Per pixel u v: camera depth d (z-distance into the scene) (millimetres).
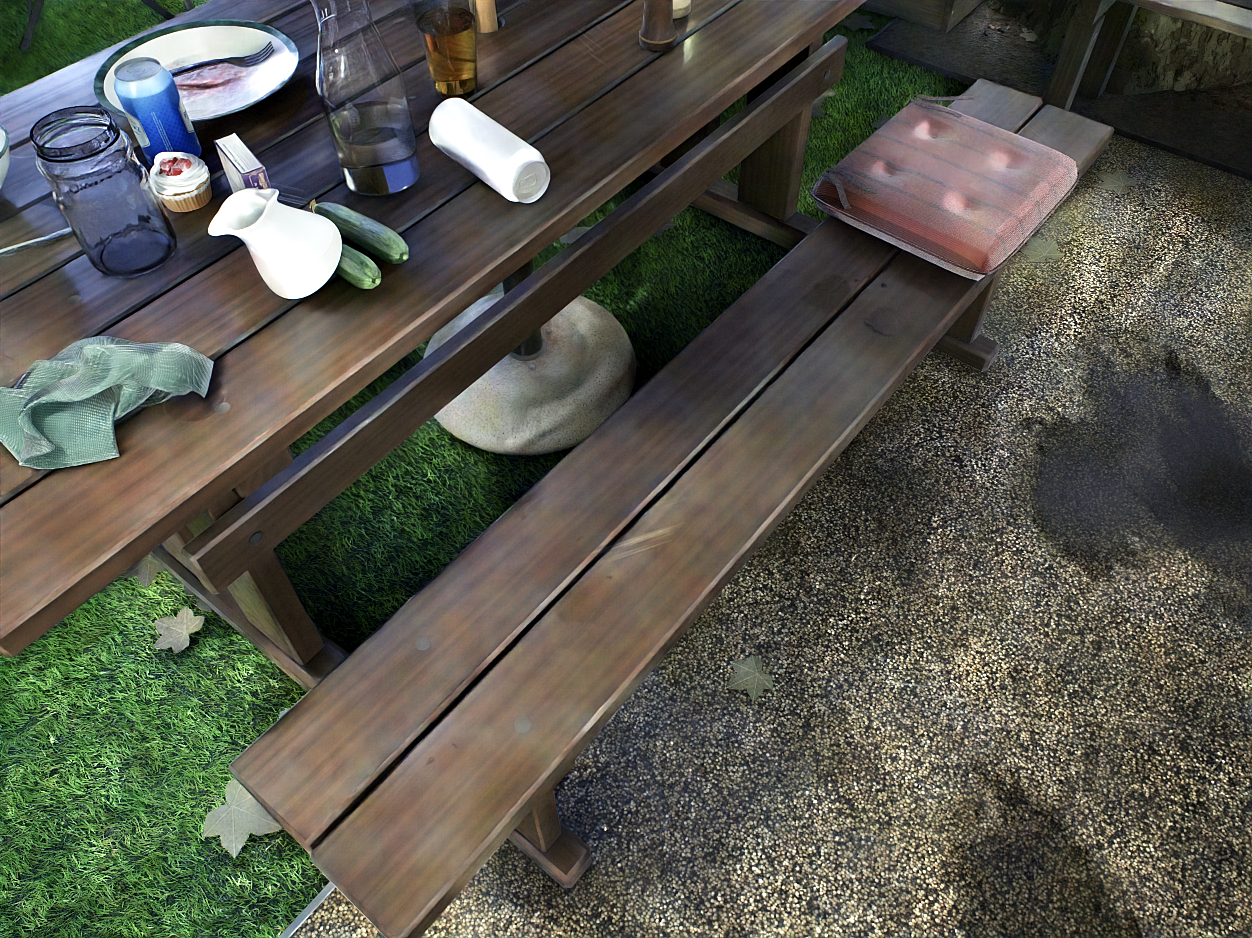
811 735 1521
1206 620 1642
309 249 1002
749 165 2190
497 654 1122
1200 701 1550
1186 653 1604
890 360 1411
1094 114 2595
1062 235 2294
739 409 1358
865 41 2897
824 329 1479
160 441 919
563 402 1853
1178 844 1411
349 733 1058
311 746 1049
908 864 1397
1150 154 2498
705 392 1373
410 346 1031
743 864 1399
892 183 1568
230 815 1446
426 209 1143
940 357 2043
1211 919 1347
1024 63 2764
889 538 1754
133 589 1709
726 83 1311
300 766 1036
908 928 1343
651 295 2192
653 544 1212
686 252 2283
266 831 1430
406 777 1028
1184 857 1400
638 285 2214
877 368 1401
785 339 1440
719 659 1605
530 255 1126
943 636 1628
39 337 1011
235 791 1469
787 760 1496
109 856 1414
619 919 1354
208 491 897
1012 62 2768
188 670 1613
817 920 1351
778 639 1628
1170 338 2072
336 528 1785
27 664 1617
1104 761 1490
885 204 1537
